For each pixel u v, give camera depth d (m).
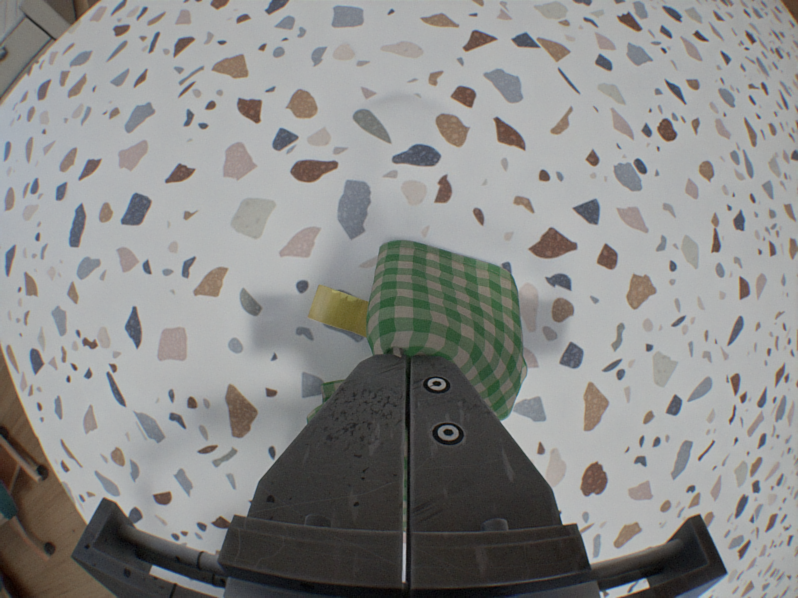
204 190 0.195
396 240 0.190
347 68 0.198
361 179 0.197
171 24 0.196
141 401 0.191
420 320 0.136
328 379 0.194
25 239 0.190
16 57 0.390
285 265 0.195
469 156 0.199
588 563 0.054
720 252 0.203
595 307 0.199
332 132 0.197
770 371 0.203
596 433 0.197
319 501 0.077
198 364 0.192
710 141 0.205
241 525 0.062
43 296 0.189
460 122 0.199
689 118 0.205
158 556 0.067
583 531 0.196
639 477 0.197
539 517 0.073
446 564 0.058
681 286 0.201
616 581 0.065
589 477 0.197
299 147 0.197
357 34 0.199
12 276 0.188
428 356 0.131
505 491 0.080
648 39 0.206
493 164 0.199
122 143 0.194
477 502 0.078
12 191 0.190
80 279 0.191
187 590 0.050
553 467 0.196
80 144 0.193
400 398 0.111
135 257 0.193
